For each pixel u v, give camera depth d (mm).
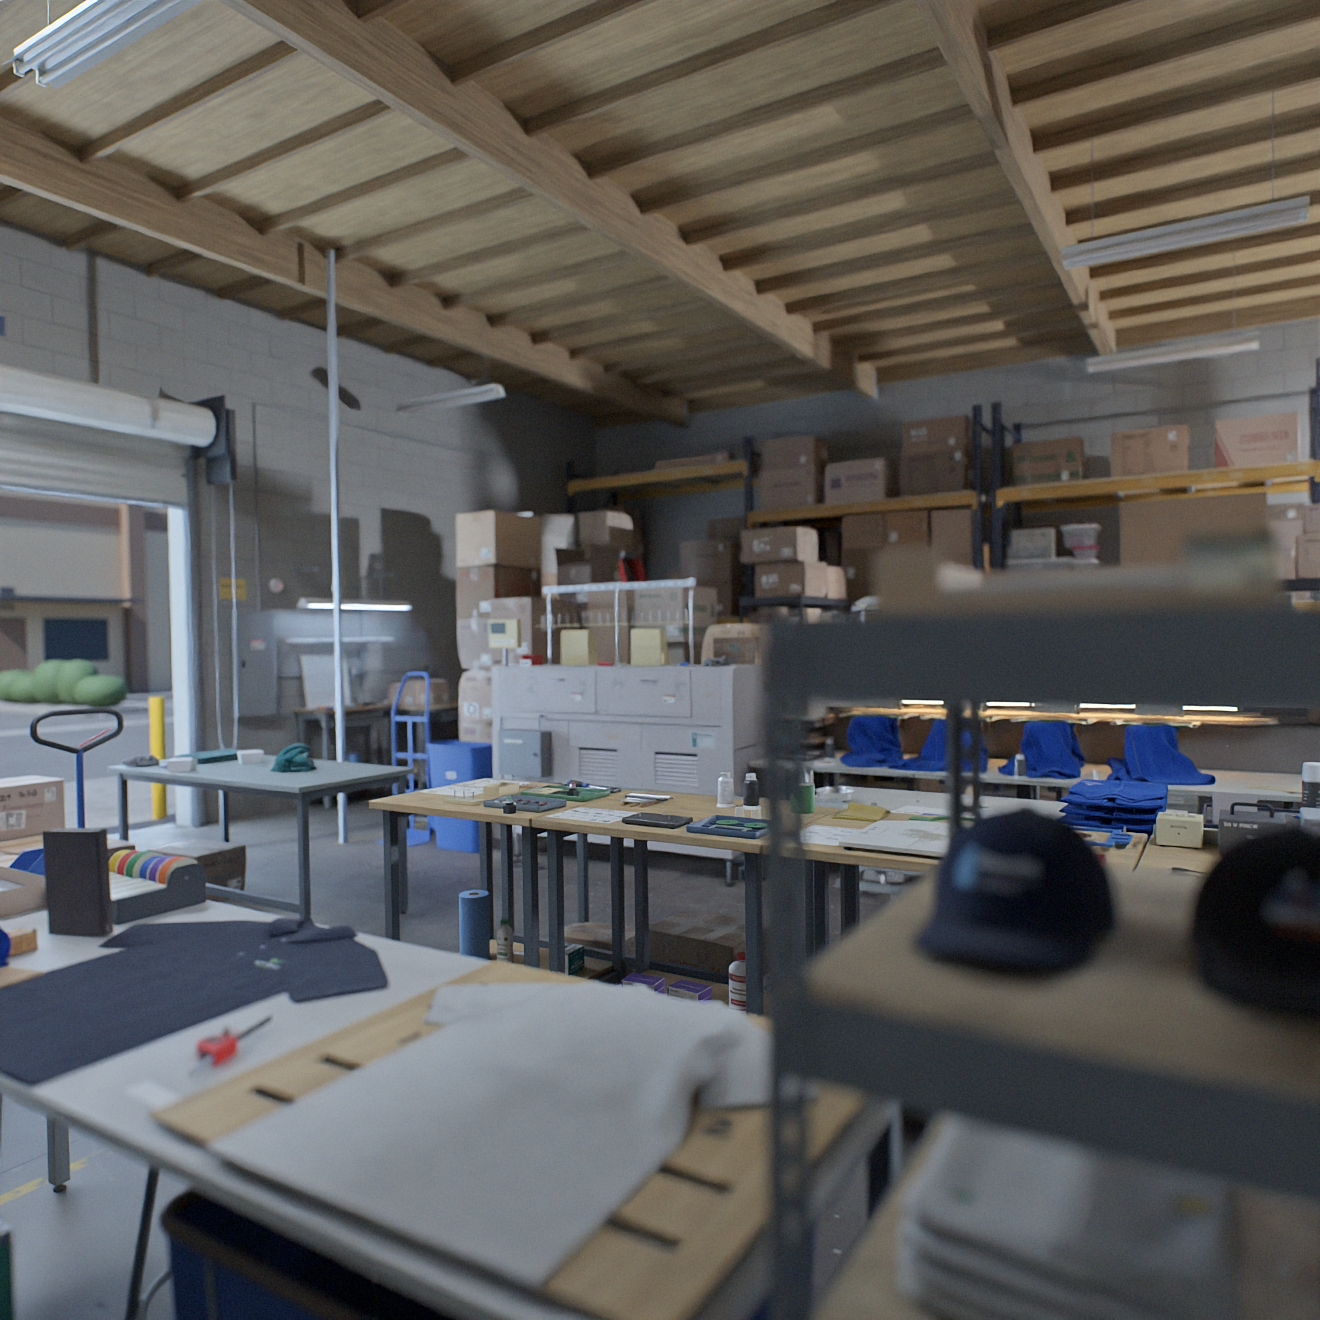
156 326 7603
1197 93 5316
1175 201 6450
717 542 10522
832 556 10402
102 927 2004
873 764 5472
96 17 3348
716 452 11799
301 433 8771
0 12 4496
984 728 5703
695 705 5704
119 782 5514
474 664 7580
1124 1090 650
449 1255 952
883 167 6106
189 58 4869
